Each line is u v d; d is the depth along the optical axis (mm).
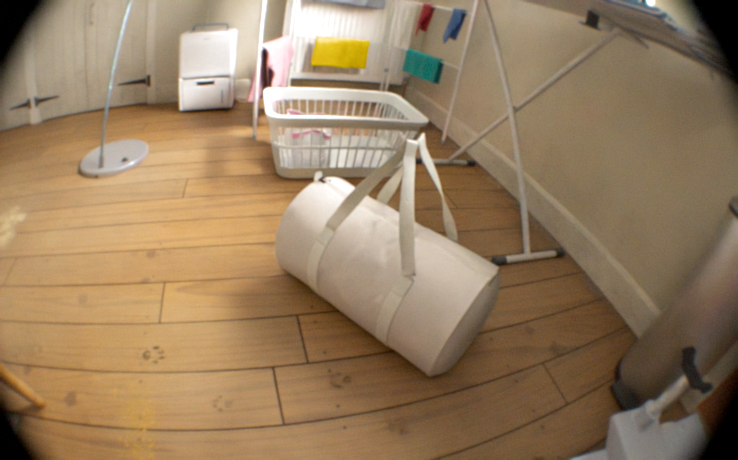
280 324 782
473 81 1687
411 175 614
